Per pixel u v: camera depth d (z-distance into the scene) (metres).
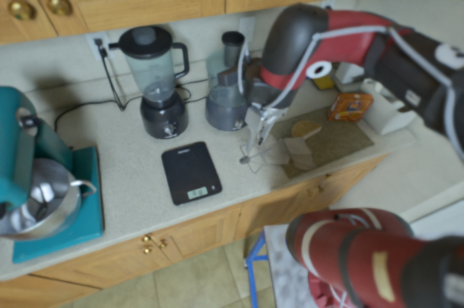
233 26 0.997
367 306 0.306
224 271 1.516
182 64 1.046
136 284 1.455
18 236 0.556
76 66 0.908
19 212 0.682
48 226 0.583
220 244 1.454
